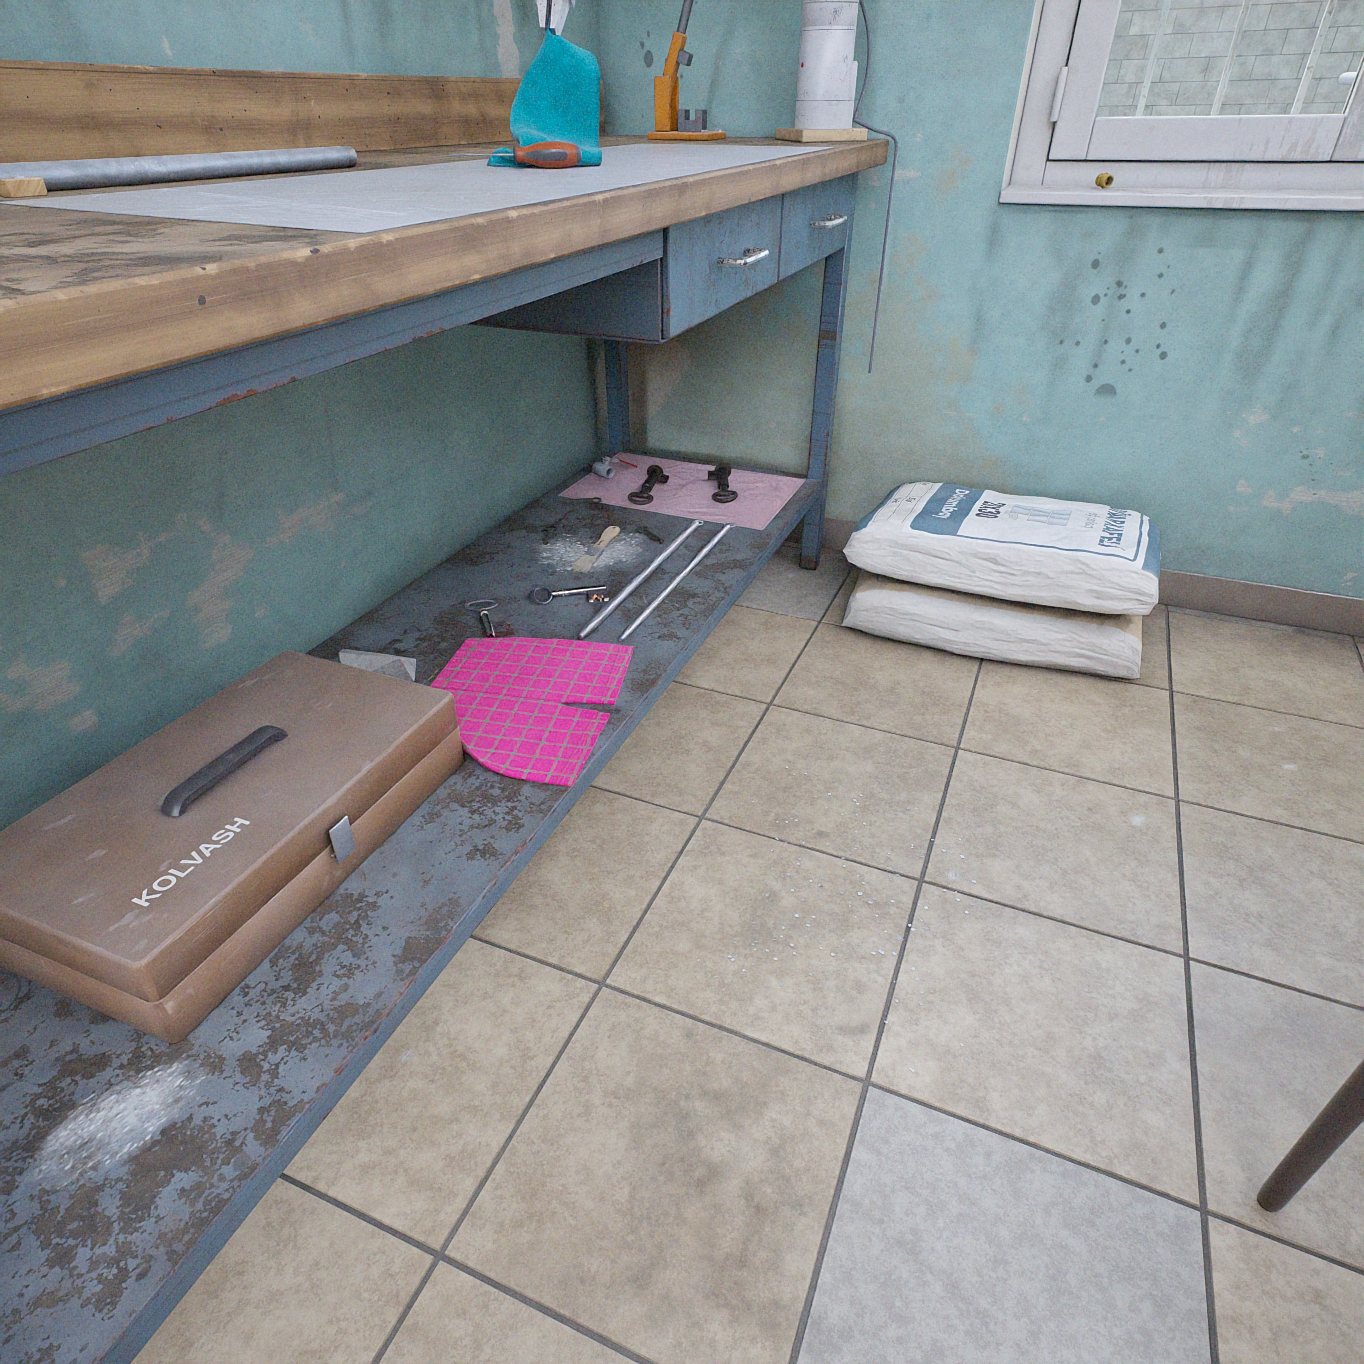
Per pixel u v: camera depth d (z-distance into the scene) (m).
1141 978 1.121
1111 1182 0.914
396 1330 0.808
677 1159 0.930
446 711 1.062
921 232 1.768
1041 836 1.334
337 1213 0.888
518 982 1.114
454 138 1.449
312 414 1.335
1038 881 1.257
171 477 1.146
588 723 1.190
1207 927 1.190
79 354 0.402
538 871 1.272
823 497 1.988
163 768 0.951
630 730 1.231
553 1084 1.000
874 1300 0.824
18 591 1.005
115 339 0.415
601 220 0.785
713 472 1.939
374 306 0.559
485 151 1.315
